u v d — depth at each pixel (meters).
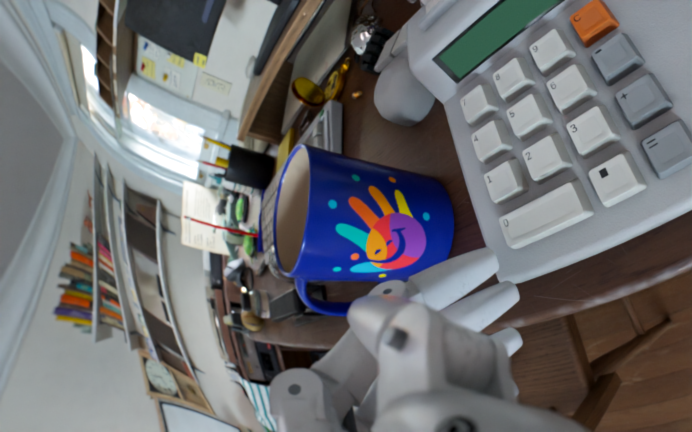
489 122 0.170
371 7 0.432
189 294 0.906
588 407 0.307
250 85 0.519
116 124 0.508
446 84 0.196
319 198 0.139
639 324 0.581
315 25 0.651
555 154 0.145
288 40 0.379
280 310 0.264
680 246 0.131
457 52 0.184
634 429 0.587
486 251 0.103
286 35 0.372
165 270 0.805
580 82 0.148
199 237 0.841
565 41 0.161
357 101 0.361
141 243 0.614
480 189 0.172
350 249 0.147
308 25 0.680
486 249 0.105
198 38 0.395
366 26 0.367
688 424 0.519
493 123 0.168
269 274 0.427
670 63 0.134
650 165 0.129
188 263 1.042
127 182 0.704
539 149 0.151
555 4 0.169
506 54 0.185
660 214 0.122
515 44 0.182
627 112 0.132
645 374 0.654
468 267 0.096
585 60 0.157
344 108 0.380
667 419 0.558
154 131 0.725
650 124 0.133
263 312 0.365
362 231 0.154
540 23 0.175
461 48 0.183
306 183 0.191
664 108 0.128
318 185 0.142
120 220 0.446
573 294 0.150
